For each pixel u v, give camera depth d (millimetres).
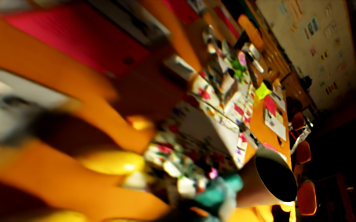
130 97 414
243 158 727
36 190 249
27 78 282
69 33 353
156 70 508
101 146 303
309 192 1348
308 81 3165
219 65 828
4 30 279
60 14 351
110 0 457
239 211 593
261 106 1120
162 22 605
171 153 452
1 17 281
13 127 250
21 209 233
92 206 292
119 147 327
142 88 449
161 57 543
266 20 2431
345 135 6578
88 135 322
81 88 338
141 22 493
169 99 511
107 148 306
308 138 4699
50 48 320
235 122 777
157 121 436
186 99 568
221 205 127
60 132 292
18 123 255
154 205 374
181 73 570
